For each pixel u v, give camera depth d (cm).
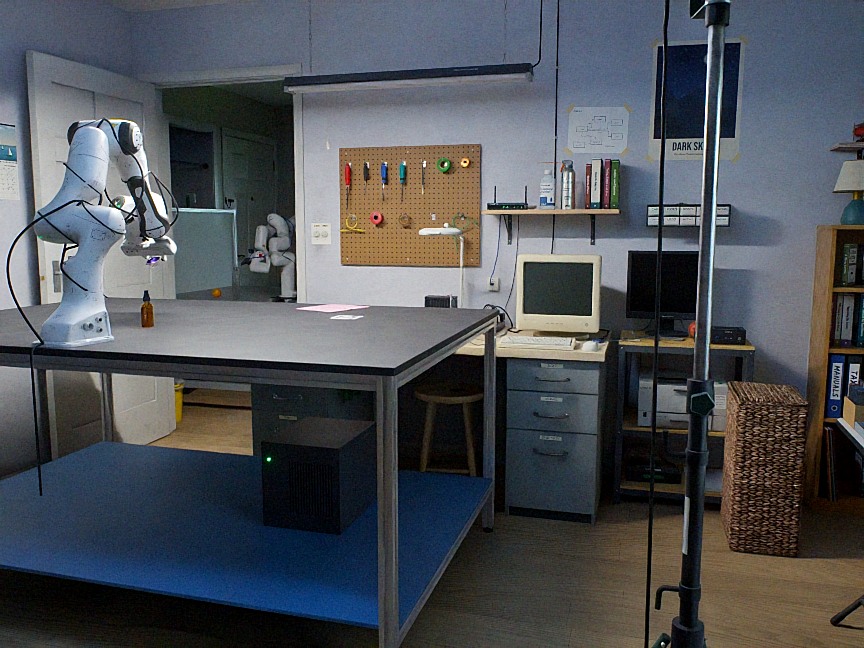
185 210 601.3
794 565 278.4
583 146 365.1
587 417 309.1
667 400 329.6
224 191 672.7
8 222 349.3
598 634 231.6
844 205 337.0
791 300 348.0
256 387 350.4
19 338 223.0
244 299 553.2
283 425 348.9
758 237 348.6
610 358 374.3
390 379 179.1
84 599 252.8
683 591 129.0
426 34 379.7
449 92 380.1
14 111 350.1
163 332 235.8
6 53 344.3
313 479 249.1
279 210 774.2
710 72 118.1
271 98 714.4
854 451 346.5
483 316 277.8
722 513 315.9
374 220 392.3
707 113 119.2
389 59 386.6
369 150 393.3
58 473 310.6
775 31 336.0
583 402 308.8
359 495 264.5
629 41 353.5
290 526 253.8
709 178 119.9
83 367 203.9
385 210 395.0
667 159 355.3
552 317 330.8
